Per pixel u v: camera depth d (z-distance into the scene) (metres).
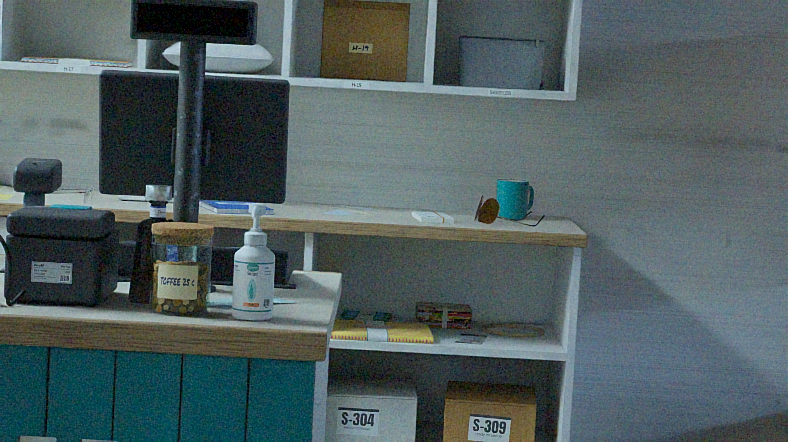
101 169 3.078
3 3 4.500
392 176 4.825
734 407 4.877
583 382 4.872
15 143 4.821
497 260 4.830
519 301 4.839
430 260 4.831
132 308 2.785
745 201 4.828
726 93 4.803
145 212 4.350
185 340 2.650
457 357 4.853
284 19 4.493
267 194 3.087
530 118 4.810
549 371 4.829
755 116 4.808
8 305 2.731
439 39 4.781
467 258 4.830
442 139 4.816
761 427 4.881
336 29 4.747
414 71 4.789
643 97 4.805
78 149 4.822
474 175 4.824
